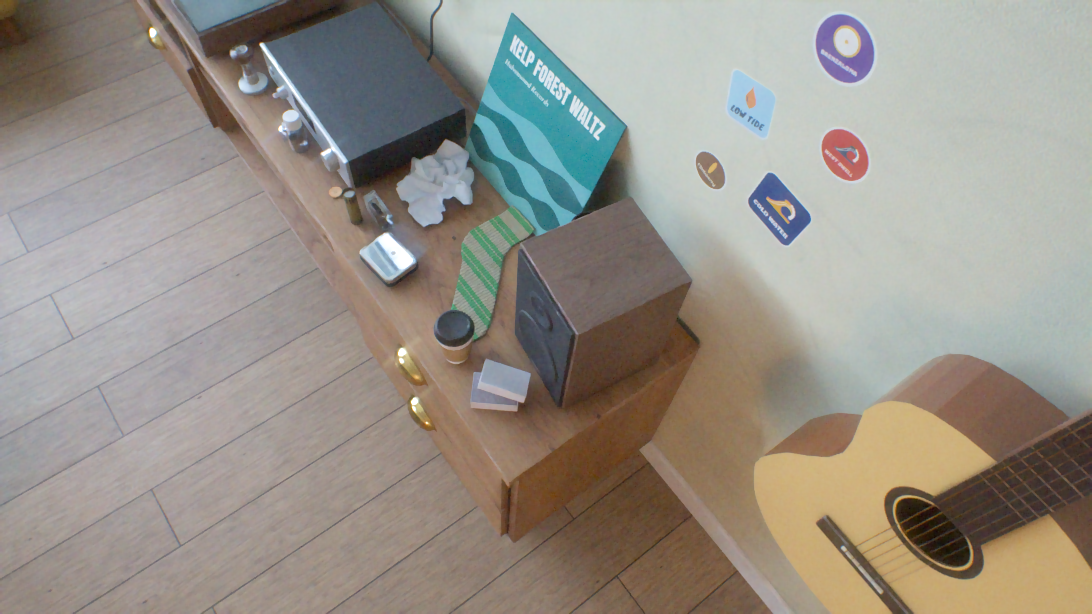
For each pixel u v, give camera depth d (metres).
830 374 1.118
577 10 1.168
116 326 1.980
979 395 0.756
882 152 0.833
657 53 1.063
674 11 0.990
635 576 1.761
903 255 0.884
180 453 1.829
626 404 1.332
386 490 1.819
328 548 1.746
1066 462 0.636
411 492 1.821
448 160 1.516
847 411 1.131
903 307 0.927
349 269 1.443
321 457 1.848
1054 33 0.628
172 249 2.103
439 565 1.744
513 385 1.264
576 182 1.334
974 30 0.681
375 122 1.446
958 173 0.769
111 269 2.060
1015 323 0.806
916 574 0.887
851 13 0.775
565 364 1.136
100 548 1.713
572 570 1.758
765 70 0.912
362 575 1.722
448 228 1.453
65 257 2.069
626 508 1.837
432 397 1.418
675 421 1.668
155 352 1.952
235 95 1.579
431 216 1.459
